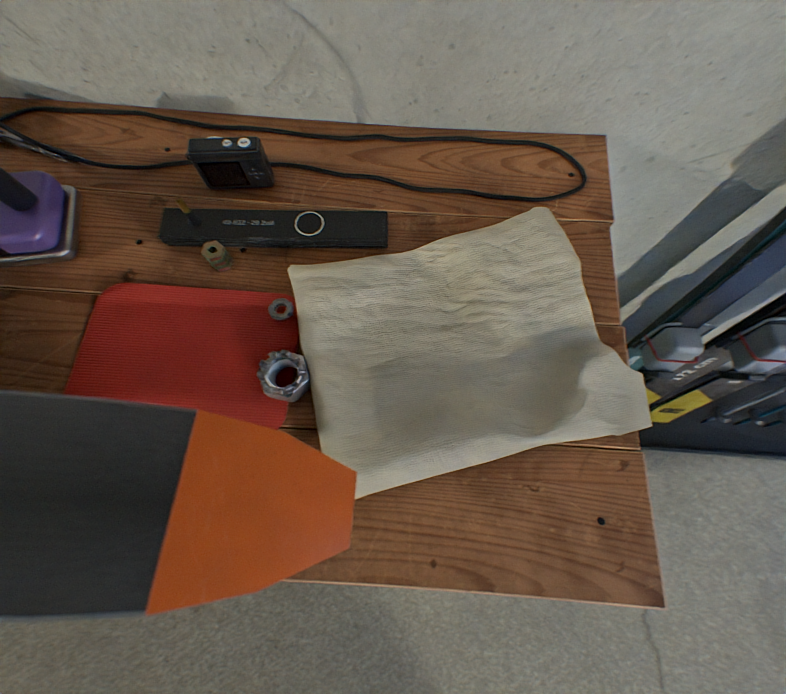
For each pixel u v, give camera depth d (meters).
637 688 1.066
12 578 0.207
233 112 0.537
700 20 0.412
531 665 1.077
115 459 0.231
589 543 0.375
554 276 0.440
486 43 0.440
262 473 0.256
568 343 0.436
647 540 0.377
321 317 0.418
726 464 1.250
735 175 0.590
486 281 0.437
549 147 0.520
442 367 0.423
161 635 1.088
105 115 0.530
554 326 0.438
